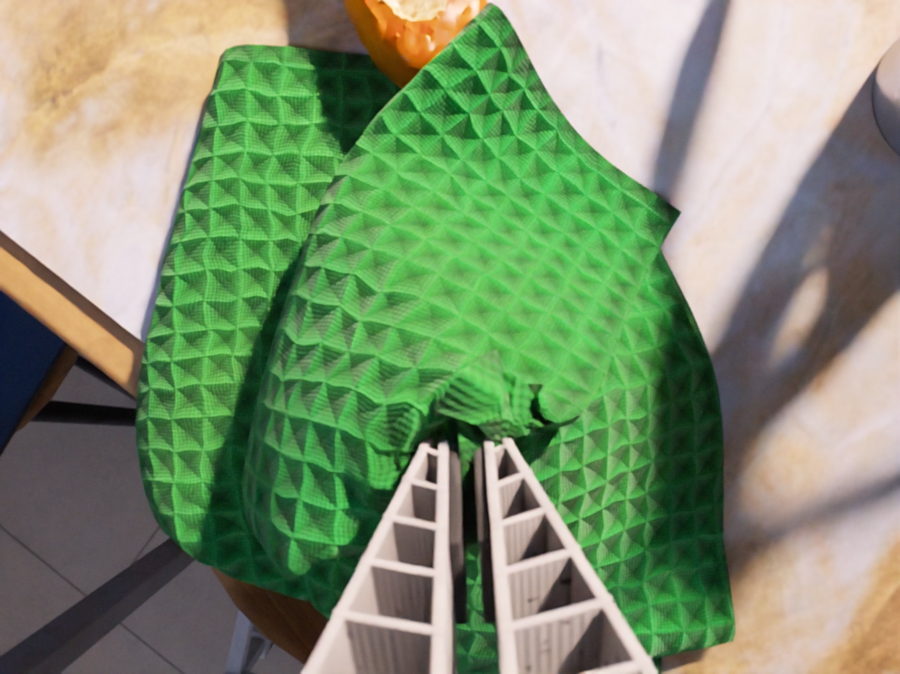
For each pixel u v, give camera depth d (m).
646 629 0.168
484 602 0.103
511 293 0.142
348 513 0.126
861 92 0.177
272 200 0.173
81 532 1.147
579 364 0.135
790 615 0.180
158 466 0.173
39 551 1.152
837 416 0.178
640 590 0.167
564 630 0.082
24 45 0.189
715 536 0.174
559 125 0.171
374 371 0.125
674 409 0.162
